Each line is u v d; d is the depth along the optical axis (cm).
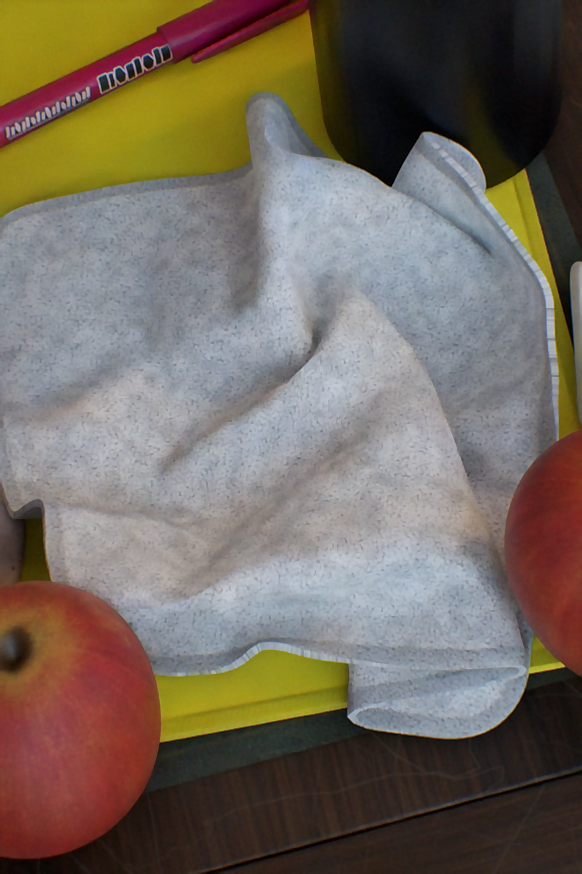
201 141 66.4
